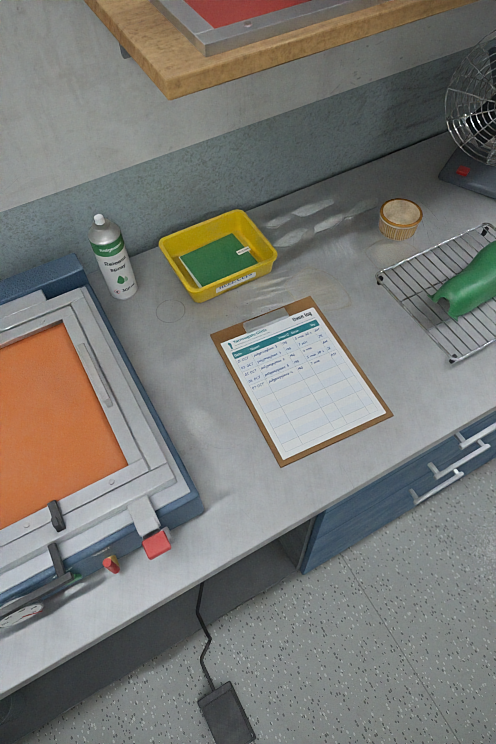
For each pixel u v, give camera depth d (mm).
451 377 916
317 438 853
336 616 1493
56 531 663
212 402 899
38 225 948
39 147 841
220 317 999
